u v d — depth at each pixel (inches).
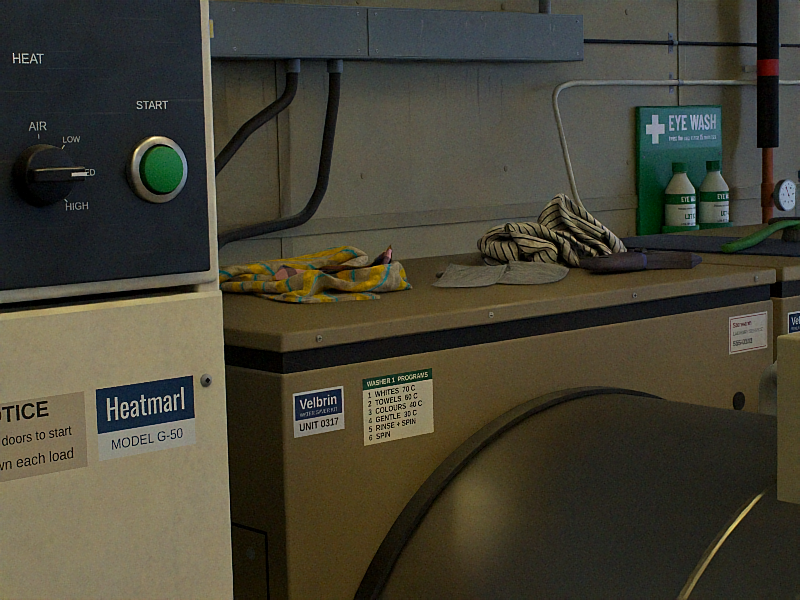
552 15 134.79
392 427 70.92
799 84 163.92
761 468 63.96
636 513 64.14
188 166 39.95
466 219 134.77
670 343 83.49
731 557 59.61
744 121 159.77
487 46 129.83
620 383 81.05
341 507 69.29
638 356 81.85
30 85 36.92
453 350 73.15
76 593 38.76
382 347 70.40
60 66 37.40
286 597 67.86
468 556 67.37
